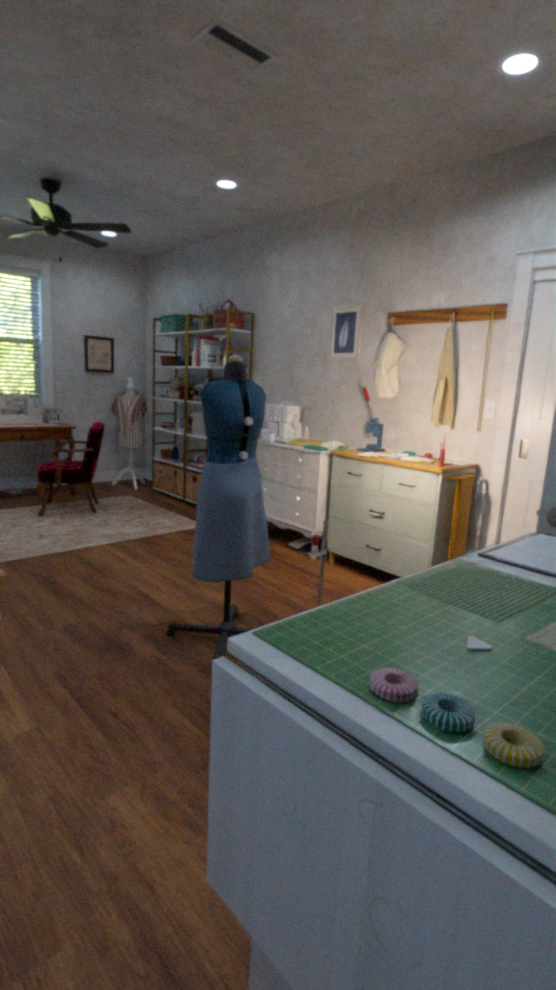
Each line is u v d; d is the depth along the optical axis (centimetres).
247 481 243.5
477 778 51.8
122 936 120.6
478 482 340.6
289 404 467.4
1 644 248.8
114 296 616.1
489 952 46.4
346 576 363.8
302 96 262.6
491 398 328.8
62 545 396.5
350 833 58.4
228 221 475.1
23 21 214.9
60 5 204.6
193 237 534.0
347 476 366.0
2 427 506.8
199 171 364.3
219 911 127.8
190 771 174.1
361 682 67.5
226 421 230.3
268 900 71.8
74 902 128.0
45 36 224.2
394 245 370.9
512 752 53.1
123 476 664.0
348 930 60.1
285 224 449.9
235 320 476.2
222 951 118.6
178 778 170.7
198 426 521.7
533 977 43.4
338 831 59.8
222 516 239.6
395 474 335.5
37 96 274.0
